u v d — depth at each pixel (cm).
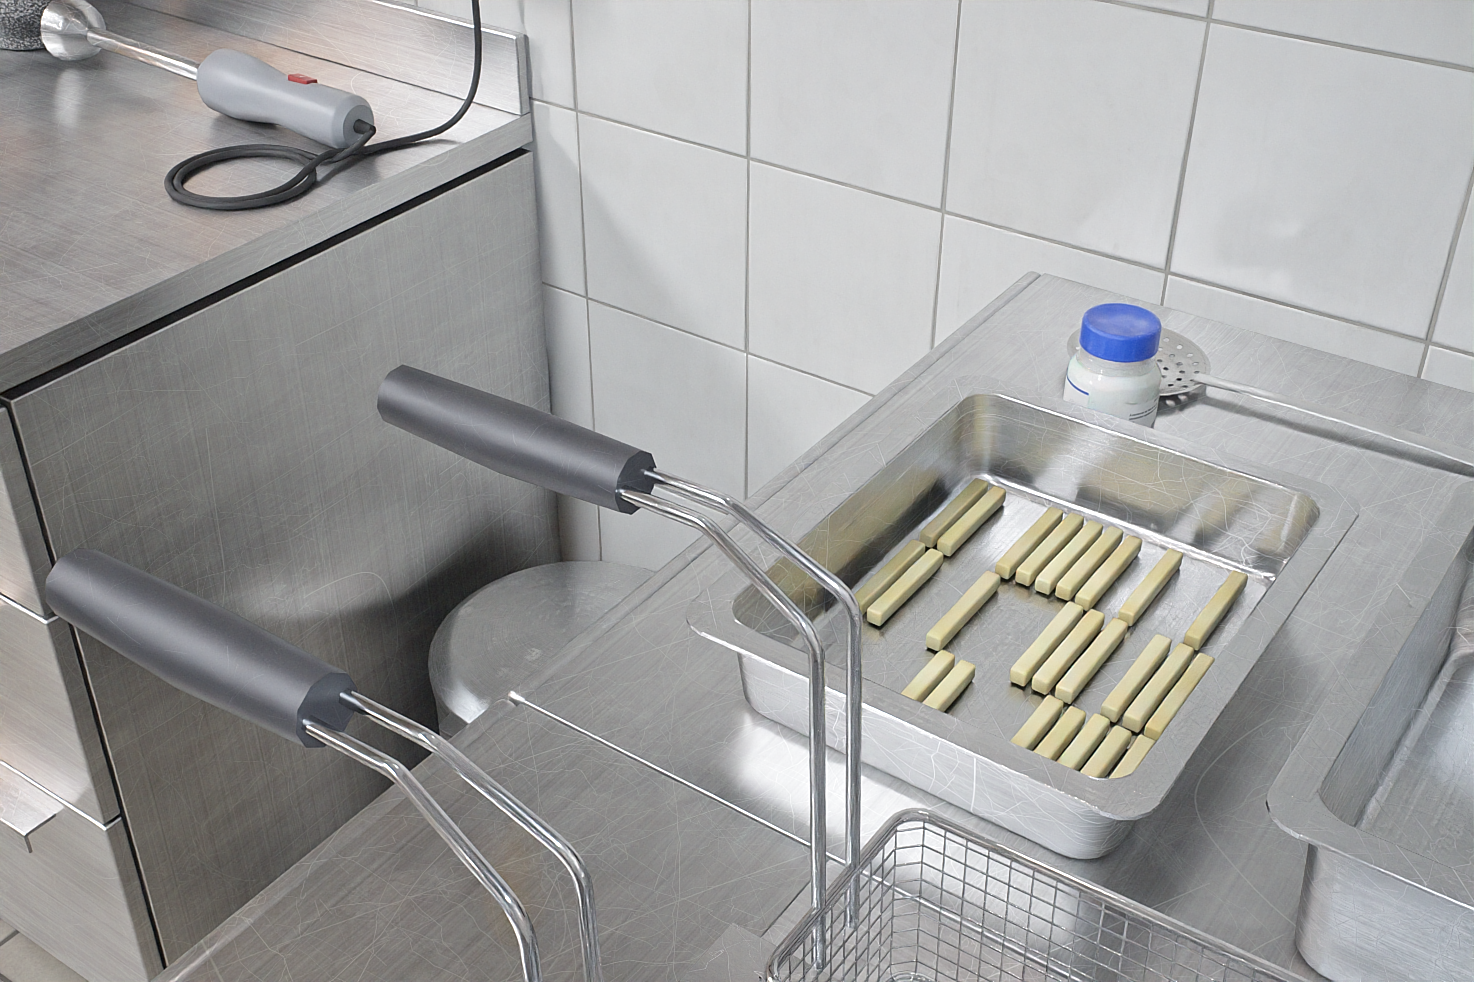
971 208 141.2
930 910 79.8
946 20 134.4
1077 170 133.8
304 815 171.8
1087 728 88.4
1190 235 130.7
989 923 79.1
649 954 77.5
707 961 76.6
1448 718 90.8
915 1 135.3
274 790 166.6
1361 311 125.5
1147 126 128.6
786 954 59.7
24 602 137.0
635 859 82.5
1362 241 123.0
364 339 156.2
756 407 166.7
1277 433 115.6
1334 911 73.6
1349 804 80.6
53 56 178.0
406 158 155.7
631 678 93.9
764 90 148.1
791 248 154.6
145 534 141.9
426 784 86.8
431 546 174.7
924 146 141.1
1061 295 132.8
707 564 102.8
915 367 123.2
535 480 59.8
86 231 142.3
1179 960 77.3
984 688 92.7
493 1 162.1
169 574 145.6
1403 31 114.7
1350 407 118.5
